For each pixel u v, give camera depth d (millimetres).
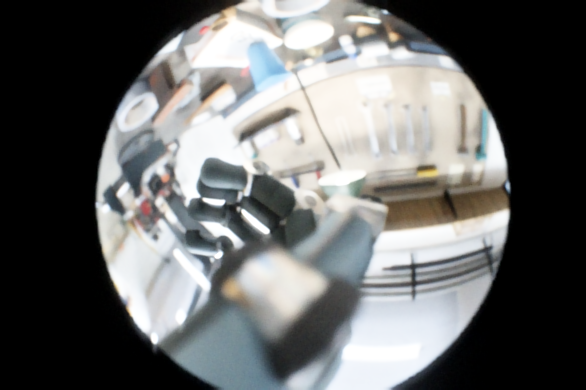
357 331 3093
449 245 886
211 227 2537
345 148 709
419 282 1049
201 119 546
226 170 58
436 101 330
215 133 899
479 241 761
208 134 922
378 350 1254
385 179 744
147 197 4741
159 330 3241
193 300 5904
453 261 925
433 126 424
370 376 1396
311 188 979
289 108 640
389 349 1160
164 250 7265
